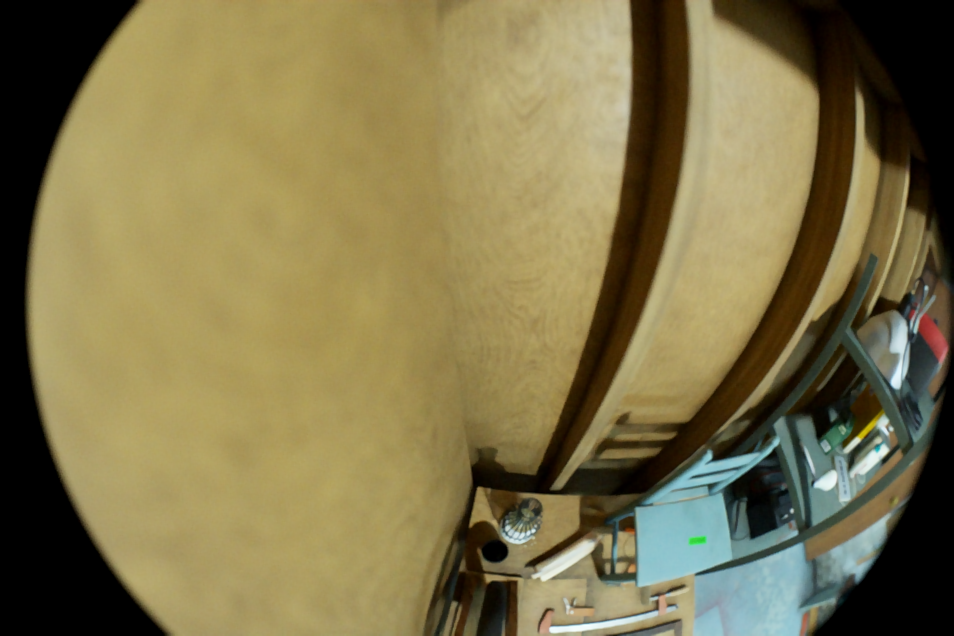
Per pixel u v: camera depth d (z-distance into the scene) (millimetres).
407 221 225
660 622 271
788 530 275
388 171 179
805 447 296
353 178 140
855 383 331
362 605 120
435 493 373
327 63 86
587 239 409
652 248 323
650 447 749
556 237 417
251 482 70
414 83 180
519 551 589
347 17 79
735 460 337
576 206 383
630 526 611
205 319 60
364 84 121
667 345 497
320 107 96
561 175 360
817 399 491
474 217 421
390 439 220
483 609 257
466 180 388
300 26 56
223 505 50
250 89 53
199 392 54
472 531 649
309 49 70
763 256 339
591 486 1007
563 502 725
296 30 56
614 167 337
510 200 396
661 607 314
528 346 557
